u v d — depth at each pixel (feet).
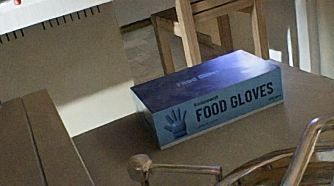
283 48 7.669
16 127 1.656
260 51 6.671
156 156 1.829
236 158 1.683
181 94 1.910
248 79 1.913
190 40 6.005
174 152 1.829
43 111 1.760
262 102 1.989
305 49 7.076
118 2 7.133
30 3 4.853
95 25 6.186
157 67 10.523
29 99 1.938
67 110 6.408
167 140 1.861
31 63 5.943
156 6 7.463
